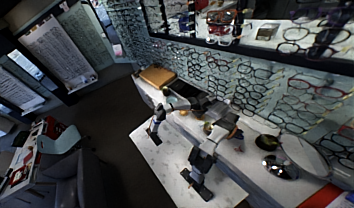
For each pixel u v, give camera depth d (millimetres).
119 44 2440
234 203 731
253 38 750
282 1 1923
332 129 615
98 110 3000
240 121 957
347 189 577
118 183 1749
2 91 3432
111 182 1800
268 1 2094
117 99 2935
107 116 2721
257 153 806
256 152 811
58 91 3331
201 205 786
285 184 681
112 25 2022
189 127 1101
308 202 617
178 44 1174
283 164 685
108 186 1784
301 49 432
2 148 4030
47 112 4193
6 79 3166
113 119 2581
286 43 458
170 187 912
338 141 517
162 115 905
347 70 458
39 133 2224
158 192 1481
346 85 496
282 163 690
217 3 1987
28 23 2376
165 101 1396
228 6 1833
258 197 810
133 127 2229
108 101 3044
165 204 1386
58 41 2583
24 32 2454
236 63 817
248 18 1979
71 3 2172
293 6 1895
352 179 571
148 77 1696
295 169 686
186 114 1172
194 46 1027
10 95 3376
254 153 812
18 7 2233
